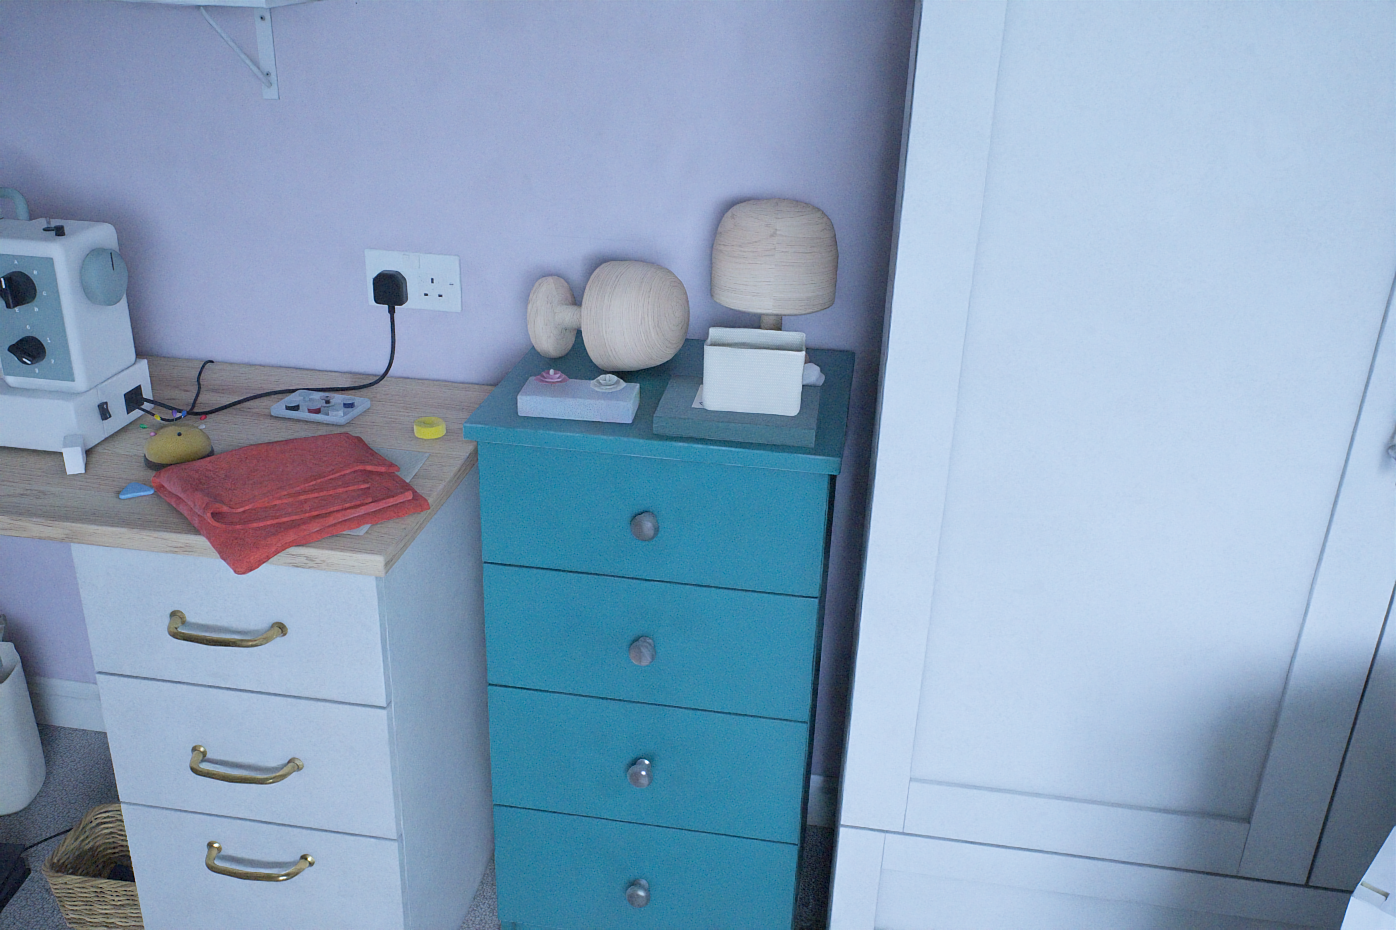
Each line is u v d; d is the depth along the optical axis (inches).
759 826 64.89
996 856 54.04
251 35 68.34
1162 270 43.38
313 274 73.43
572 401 58.12
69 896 70.74
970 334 45.36
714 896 67.26
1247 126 41.11
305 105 69.43
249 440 64.93
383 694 57.89
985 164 42.60
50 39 70.24
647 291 61.24
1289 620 47.84
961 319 44.87
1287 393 44.39
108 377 63.79
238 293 74.70
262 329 75.41
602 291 61.49
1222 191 42.04
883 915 56.71
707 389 57.43
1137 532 47.39
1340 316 43.05
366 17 66.96
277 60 68.66
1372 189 41.27
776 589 59.13
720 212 68.13
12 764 79.58
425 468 62.43
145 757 61.82
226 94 69.90
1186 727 50.39
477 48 66.68
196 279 74.77
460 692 69.23
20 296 59.22
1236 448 45.48
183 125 71.03
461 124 68.46
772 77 64.87
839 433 58.12
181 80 69.99
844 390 63.48
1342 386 43.99
